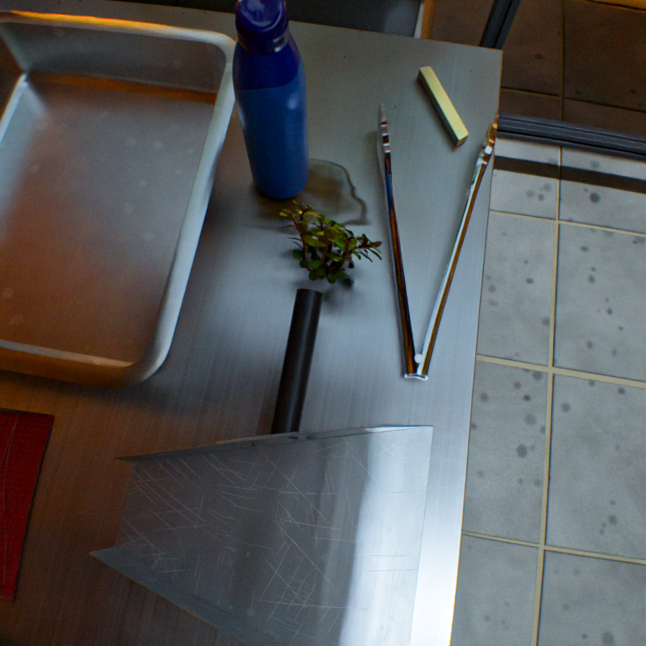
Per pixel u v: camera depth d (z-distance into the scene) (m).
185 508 0.430
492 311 1.426
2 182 0.520
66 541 0.423
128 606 0.409
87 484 0.437
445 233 0.504
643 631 1.191
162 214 0.509
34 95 0.552
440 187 0.519
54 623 0.405
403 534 0.424
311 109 0.547
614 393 1.359
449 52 0.568
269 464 0.440
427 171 0.525
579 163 1.564
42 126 0.540
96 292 0.485
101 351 0.468
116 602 0.410
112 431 0.450
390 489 0.434
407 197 0.516
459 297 0.485
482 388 1.364
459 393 0.458
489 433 1.330
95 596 0.411
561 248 1.481
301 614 0.407
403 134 0.538
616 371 1.376
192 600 0.392
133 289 0.486
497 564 1.240
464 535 1.261
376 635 0.402
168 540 0.423
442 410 0.454
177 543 0.422
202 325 0.477
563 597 1.216
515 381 1.369
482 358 1.395
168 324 0.410
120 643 0.401
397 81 0.557
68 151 0.530
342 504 0.431
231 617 0.399
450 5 1.746
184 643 0.401
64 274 0.491
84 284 0.487
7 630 0.403
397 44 0.572
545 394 1.359
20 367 0.400
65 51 0.527
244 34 0.345
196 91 0.545
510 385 1.366
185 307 0.483
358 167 0.526
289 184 0.488
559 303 1.432
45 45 0.524
